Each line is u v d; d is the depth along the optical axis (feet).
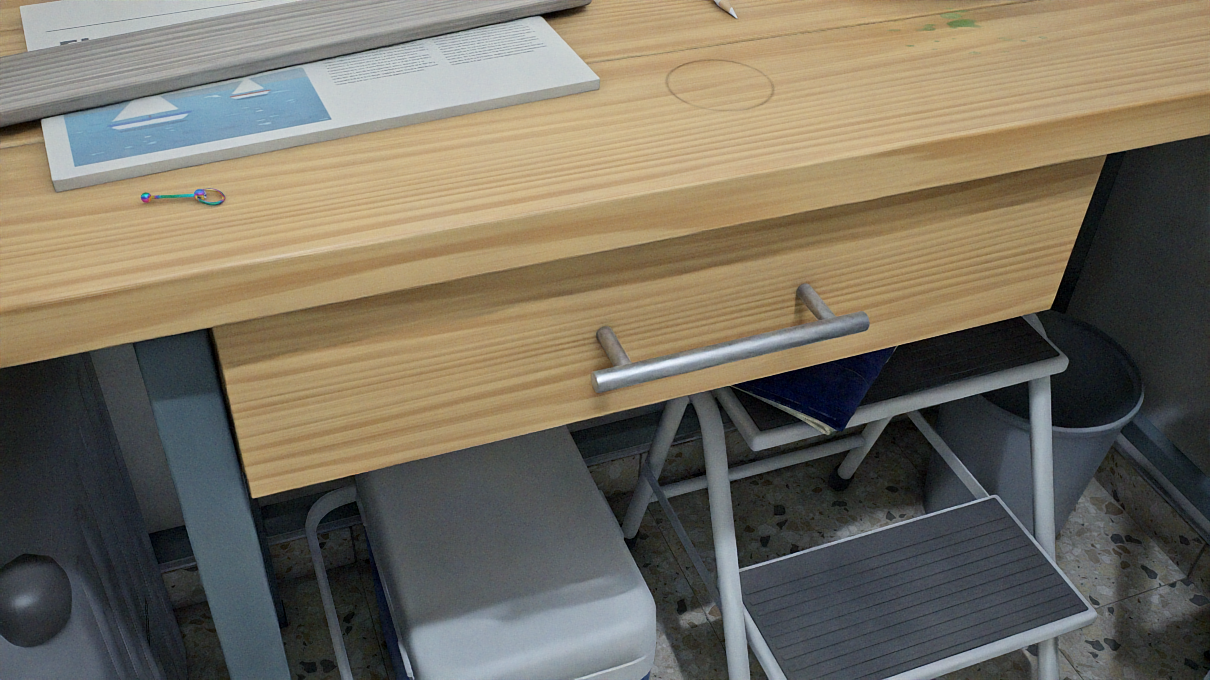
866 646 3.774
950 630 3.834
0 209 1.795
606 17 2.401
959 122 2.118
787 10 2.460
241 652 2.414
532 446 4.104
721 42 2.336
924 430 4.723
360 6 2.262
